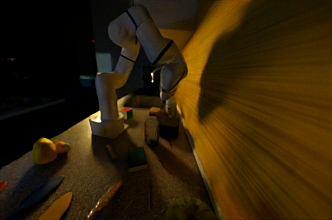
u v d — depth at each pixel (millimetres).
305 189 82
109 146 355
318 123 78
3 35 2666
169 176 285
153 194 237
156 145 410
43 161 265
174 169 308
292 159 94
